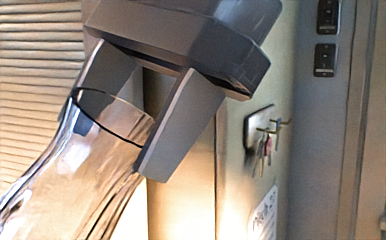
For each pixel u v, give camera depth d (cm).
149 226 51.2
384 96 65.7
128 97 44.8
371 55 65.6
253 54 19.4
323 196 74.0
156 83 46.2
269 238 65.7
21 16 50.2
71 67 48.1
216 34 18.7
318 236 76.1
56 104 50.9
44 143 53.1
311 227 76.3
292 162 75.1
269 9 21.7
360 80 66.9
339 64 67.9
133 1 22.6
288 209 77.5
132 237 49.0
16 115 54.3
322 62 68.0
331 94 69.5
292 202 76.8
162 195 49.2
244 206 51.9
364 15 64.5
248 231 54.7
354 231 73.0
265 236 63.2
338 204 73.2
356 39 65.8
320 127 71.5
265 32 22.2
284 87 64.8
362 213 71.3
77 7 45.8
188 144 21.3
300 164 74.6
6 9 51.0
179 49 19.0
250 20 21.0
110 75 25.8
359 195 70.8
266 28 22.2
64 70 49.0
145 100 47.3
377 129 67.2
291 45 66.2
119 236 49.8
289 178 76.0
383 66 64.8
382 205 69.5
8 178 58.0
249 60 19.3
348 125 69.2
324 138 71.7
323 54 67.7
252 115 49.3
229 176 45.6
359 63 66.4
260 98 53.4
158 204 49.8
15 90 53.3
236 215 49.3
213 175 45.7
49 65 49.7
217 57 18.7
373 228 71.0
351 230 73.2
